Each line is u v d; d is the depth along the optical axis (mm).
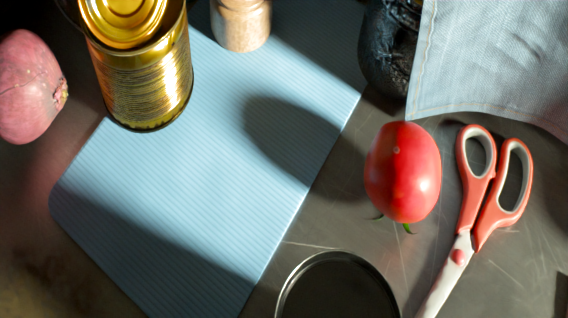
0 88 368
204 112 443
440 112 447
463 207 414
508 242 414
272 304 382
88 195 404
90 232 391
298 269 291
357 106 460
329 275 294
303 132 441
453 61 396
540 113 418
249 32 454
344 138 445
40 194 404
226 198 411
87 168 414
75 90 448
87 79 454
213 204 409
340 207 418
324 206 418
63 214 396
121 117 420
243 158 427
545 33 366
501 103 427
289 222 407
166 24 389
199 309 373
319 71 469
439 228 416
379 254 403
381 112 459
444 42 374
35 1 489
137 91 391
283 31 486
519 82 406
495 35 376
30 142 423
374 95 466
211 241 396
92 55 381
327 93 460
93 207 400
